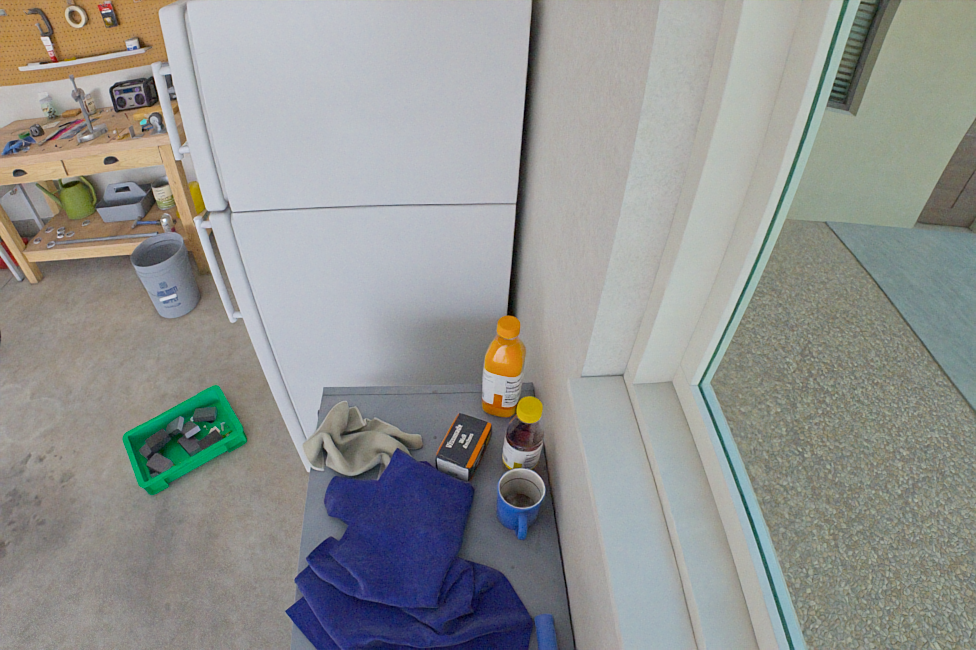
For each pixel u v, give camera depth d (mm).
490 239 1189
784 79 401
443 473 920
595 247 644
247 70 866
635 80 471
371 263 1210
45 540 1520
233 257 1162
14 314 2424
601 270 622
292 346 1381
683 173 514
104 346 2295
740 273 516
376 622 727
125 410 2022
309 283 1236
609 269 598
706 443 590
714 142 452
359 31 844
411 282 1259
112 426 1949
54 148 2087
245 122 939
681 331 629
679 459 606
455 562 788
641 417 659
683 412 661
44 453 1795
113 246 2555
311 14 811
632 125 491
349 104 941
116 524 1619
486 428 970
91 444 1866
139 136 2113
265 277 1212
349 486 899
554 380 915
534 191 1074
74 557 1492
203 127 936
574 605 744
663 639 458
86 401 2030
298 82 898
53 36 2161
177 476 1802
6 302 2497
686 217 517
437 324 1362
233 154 984
